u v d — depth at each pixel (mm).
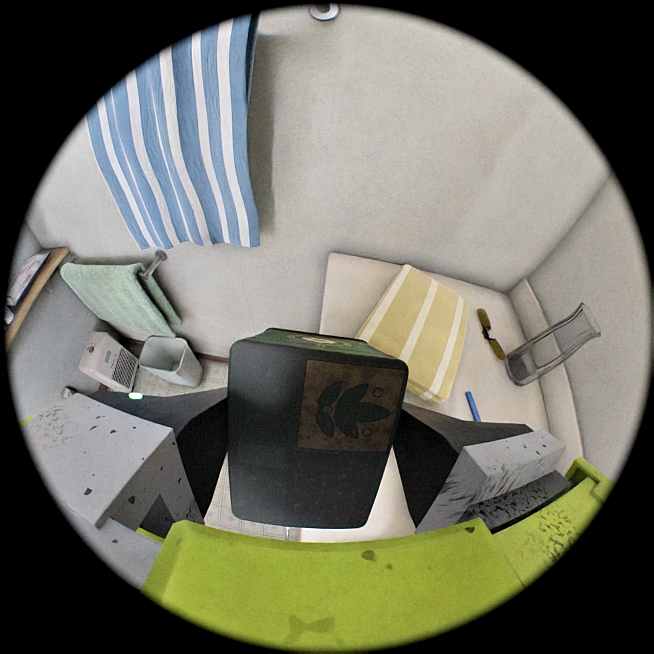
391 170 304
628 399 143
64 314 548
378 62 155
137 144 171
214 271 534
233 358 70
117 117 122
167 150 191
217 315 715
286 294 603
